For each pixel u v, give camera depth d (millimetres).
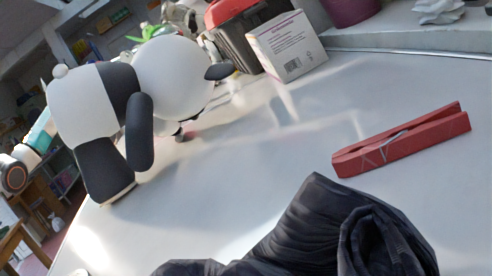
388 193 141
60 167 6246
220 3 480
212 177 267
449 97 176
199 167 303
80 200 5003
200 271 113
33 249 1891
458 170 126
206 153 327
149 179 354
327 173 184
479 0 215
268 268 101
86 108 310
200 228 205
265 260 115
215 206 220
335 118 240
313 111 274
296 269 109
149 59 347
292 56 382
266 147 262
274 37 373
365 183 157
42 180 4766
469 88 171
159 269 111
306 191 91
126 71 346
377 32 312
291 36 375
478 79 173
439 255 98
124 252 228
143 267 196
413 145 152
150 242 222
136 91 349
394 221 75
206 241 188
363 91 254
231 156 284
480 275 81
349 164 164
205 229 200
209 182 261
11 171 787
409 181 139
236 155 280
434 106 178
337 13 395
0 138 4846
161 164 380
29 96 5864
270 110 337
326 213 85
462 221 103
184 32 747
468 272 85
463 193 114
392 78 245
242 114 379
